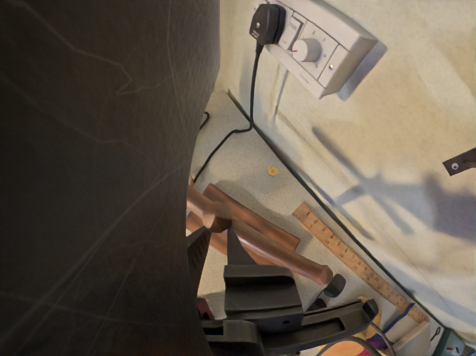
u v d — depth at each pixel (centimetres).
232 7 13.4
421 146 17.2
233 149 30.1
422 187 20.7
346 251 37.7
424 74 12.0
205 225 8.8
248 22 15.5
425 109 14.3
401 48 11.3
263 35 10.7
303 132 27.4
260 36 11.0
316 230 35.4
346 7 10.1
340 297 34.0
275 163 34.8
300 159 33.6
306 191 37.1
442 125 14.3
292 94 22.8
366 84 15.9
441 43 9.0
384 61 13.1
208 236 9.4
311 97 21.3
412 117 15.7
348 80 16.7
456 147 14.7
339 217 40.0
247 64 22.9
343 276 36.0
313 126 25.1
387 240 34.1
